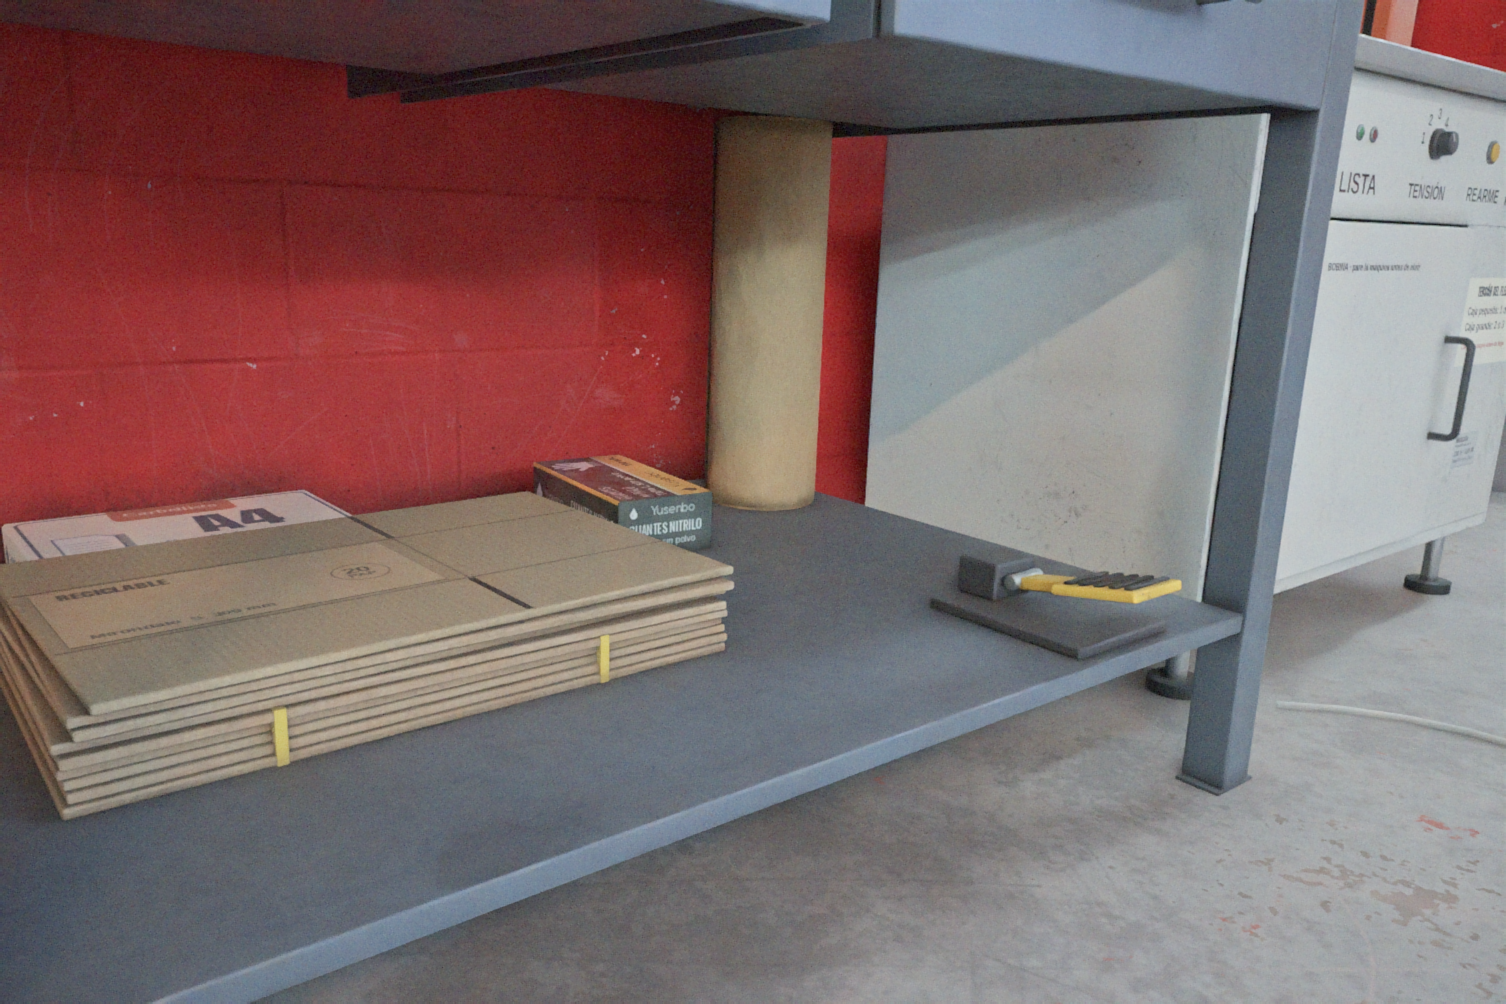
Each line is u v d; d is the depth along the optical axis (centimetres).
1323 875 107.6
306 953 59.7
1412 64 141.5
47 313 116.9
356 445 139.5
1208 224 132.6
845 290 185.1
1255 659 120.8
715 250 150.5
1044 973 91.8
